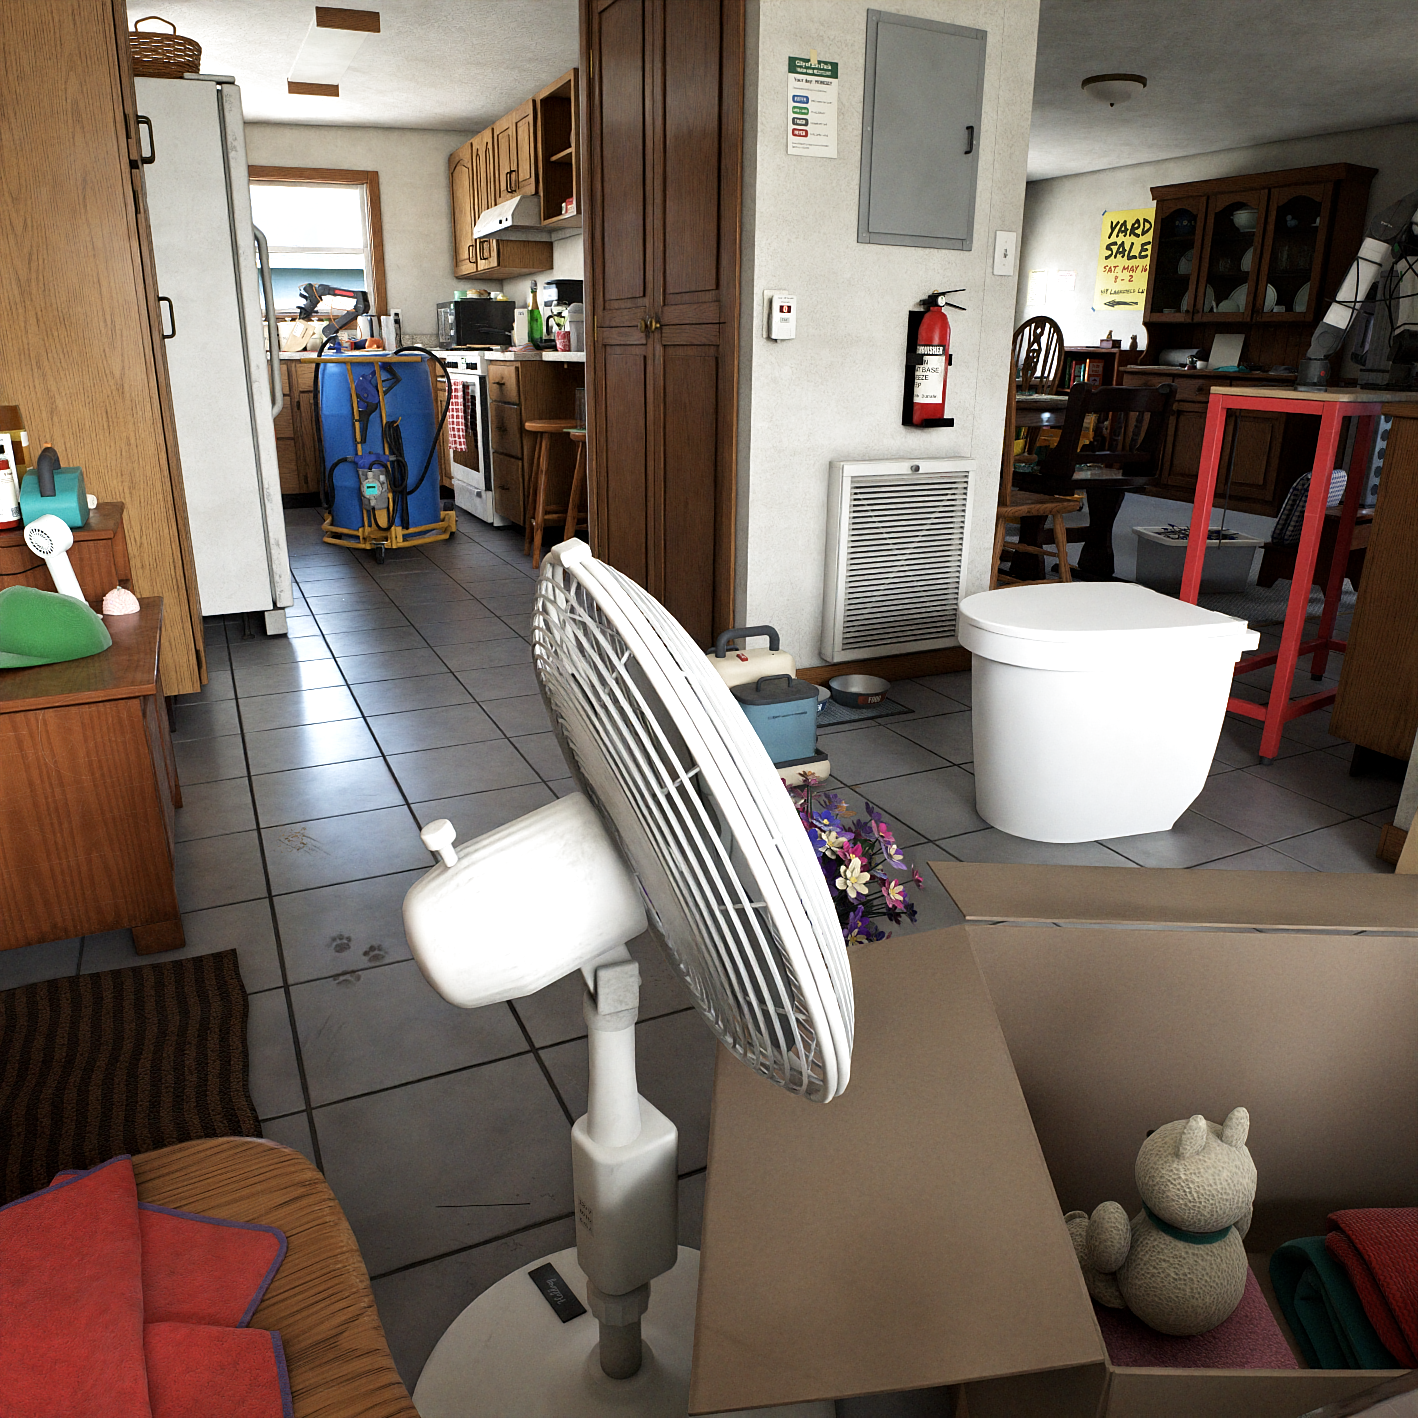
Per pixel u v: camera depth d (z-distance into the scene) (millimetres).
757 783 576
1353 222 5915
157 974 1609
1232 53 4544
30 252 2206
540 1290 1049
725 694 612
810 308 2638
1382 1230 945
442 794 2304
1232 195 6378
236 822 2156
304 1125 1315
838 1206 710
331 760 2486
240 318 3179
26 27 2073
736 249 2581
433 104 5746
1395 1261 912
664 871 614
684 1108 1358
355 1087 1386
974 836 2126
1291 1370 548
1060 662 1921
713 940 802
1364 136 5883
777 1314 640
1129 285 7613
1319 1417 119
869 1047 861
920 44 2528
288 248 6358
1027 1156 707
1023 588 2223
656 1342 968
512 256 5856
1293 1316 1020
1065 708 1968
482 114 6052
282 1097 1364
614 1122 808
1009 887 1116
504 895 685
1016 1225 656
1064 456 3954
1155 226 6937
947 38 2553
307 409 6097
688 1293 1046
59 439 2343
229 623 3703
